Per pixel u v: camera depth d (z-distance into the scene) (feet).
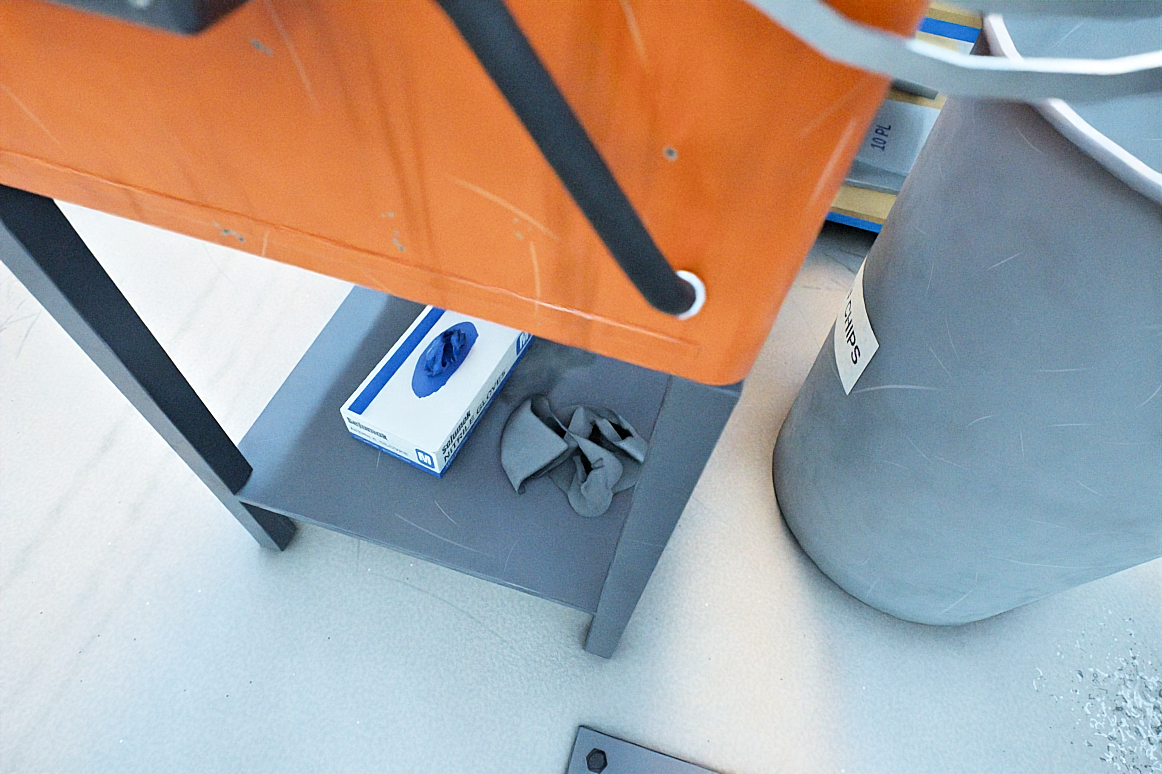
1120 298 1.354
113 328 1.597
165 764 2.273
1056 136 1.357
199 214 1.048
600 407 2.676
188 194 1.027
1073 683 2.749
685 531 2.994
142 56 0.832
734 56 0.625
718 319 0.912
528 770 2.368
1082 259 1.382
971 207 1.619
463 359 2.509
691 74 0.650
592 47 0.657
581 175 0.614
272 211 1.001
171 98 0.875
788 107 0.649
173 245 3.758
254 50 0.776
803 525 2.899
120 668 2.437
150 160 0.988
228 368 3.287
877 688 2.659
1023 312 1.548
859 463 2.356
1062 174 1.362
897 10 0.564
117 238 3.748
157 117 0.911
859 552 2.613
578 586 2.221
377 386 2.388
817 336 3.821
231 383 3.236
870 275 2.200
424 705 2.462
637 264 0.682
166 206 1.057
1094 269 1.370
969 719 2.621
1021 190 1.464
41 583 2.590
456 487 2.398
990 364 1.690
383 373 2.425
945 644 2.796
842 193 4.154
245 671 2.472
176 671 2.450
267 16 0.735
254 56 0.783
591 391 2.721
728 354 0.966
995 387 1.710
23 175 1.113
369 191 0.908
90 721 2.328
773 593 2.858
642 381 2.779
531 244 0.900
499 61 0.544
